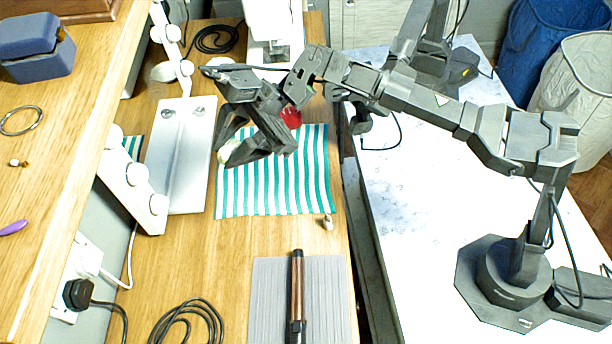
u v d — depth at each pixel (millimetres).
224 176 993
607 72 1782
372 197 982
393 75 550
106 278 808
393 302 859
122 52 419
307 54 534
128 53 433
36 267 272
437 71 1091
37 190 309
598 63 1790
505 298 768
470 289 829
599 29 1697
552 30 1729
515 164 504
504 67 2108
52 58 371
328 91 847
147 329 787
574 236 896
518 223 921
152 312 806
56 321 651
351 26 2113
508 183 986
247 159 605
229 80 480
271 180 980
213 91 1182
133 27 450
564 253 874
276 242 884
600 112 1525
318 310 790
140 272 858
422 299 831
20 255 277
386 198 978
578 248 879
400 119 1128
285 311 790
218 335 774
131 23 446
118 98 403
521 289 751
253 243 885
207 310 797
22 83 384
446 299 828
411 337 788
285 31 1037
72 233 313
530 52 1861
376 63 1274
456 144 1066
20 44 356
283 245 879
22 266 272
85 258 691
